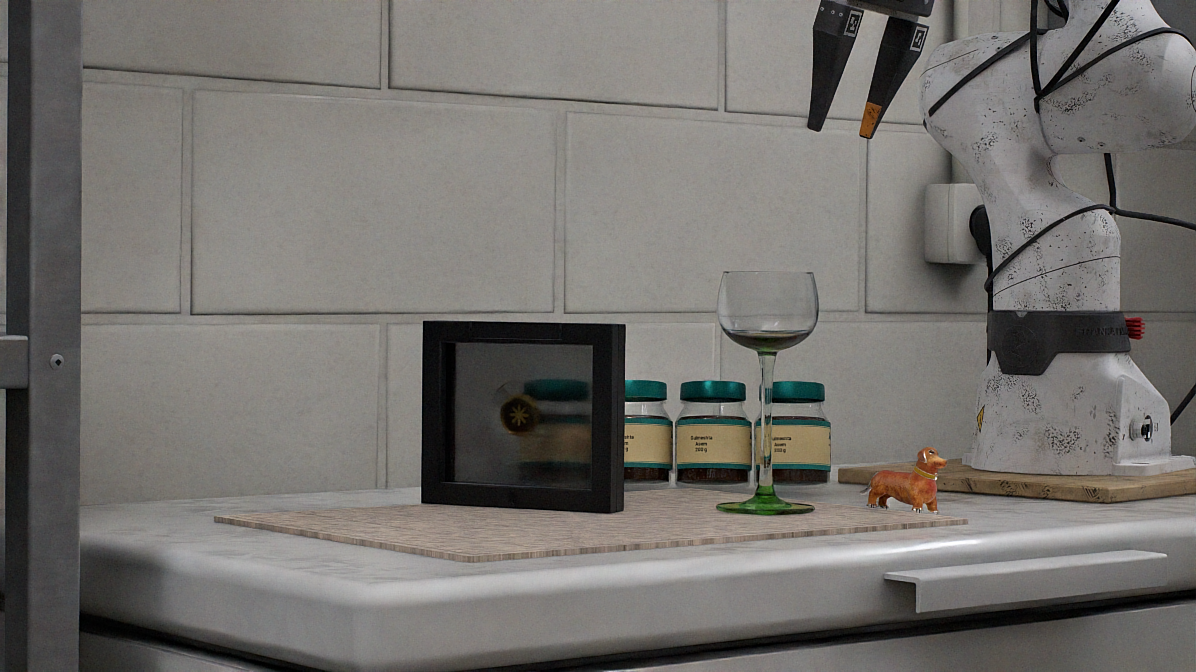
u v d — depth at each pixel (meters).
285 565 1.541
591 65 2.379
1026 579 1.739
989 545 1.768
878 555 1.698
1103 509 1.980
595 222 2.387
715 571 1.606
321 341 2.197
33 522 1.515
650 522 1.795
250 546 1.647
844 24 1.783
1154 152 2.903
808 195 2.561
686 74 2.454
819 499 2.045
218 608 1.564
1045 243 2.164
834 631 1.705
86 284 2.053
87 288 2.054
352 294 2.216
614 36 2.396
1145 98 2.124
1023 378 2.173
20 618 1.523
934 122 2.229
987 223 2.630
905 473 1.918
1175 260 2.932
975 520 1.878
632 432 2.074
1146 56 2.128
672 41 2.442
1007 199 2.182
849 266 2.600
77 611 1.535
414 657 1.459
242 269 2.145
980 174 2.206
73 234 1.527
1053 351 2.158
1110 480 2.104
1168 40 2.135
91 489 2.060
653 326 2.436
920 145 2.660
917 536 1.756
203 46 2.117
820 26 1.789
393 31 2.237
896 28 1.879
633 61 2.411
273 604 1.513
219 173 2.129
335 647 1.460
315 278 2.192
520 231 2.332
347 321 2.217
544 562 1.573
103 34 2.058
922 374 2.670
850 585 1.680
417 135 2.257
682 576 1.588
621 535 1.702
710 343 2.482
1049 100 2.161
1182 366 2.945
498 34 2.310
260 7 2.151
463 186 2.290
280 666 1.547
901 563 1.710
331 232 2.201
